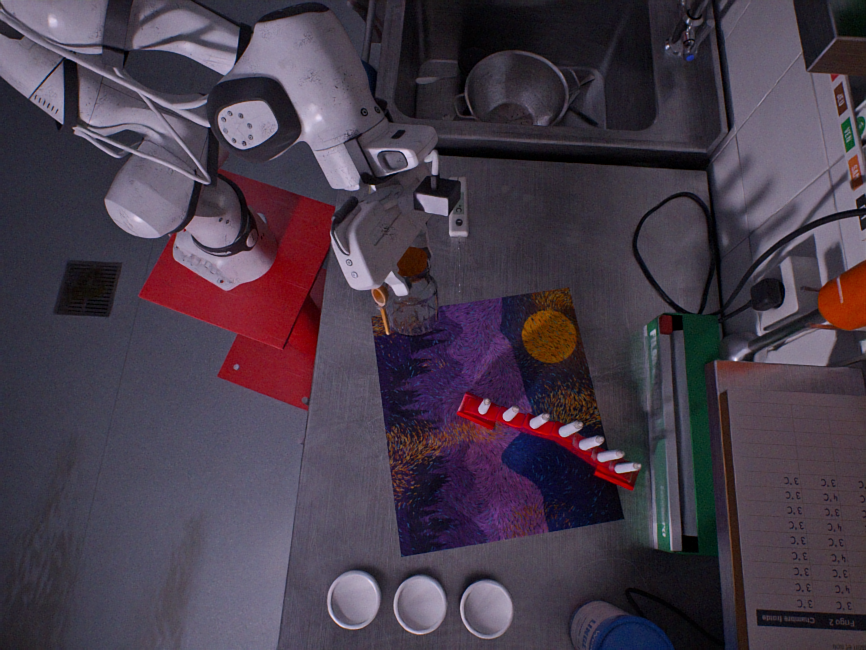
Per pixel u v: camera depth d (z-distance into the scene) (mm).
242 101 549
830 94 730
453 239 1013
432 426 907
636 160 1077
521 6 1280
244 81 550
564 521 862
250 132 570
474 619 775
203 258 1110
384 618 824
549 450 895
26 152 2057
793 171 805
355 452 897
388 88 1079
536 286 985
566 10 1282
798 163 794
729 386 646
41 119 2102
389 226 634
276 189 1242
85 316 1860
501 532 858
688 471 820
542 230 1018
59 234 1953
